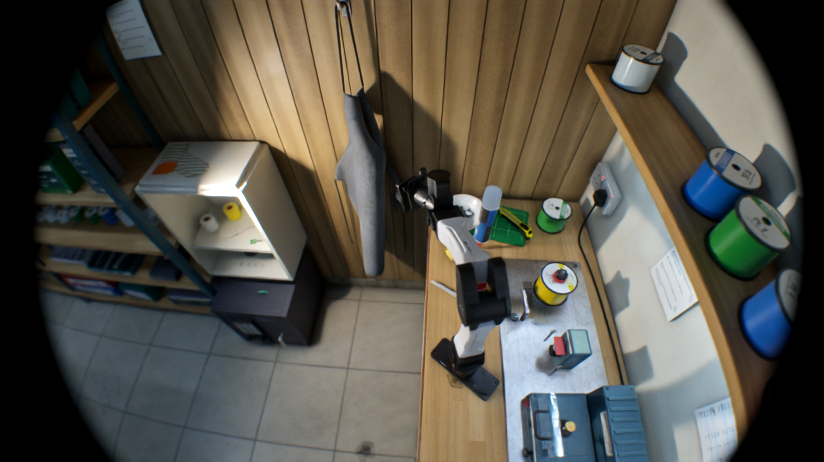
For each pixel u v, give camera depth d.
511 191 1.317
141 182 1.047
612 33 0.815
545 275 0.972
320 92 1.019
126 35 0.844
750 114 0.536
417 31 0.858
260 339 1.714
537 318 1.017
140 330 1.835
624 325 0.965
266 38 0.884
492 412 0.866
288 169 1.291
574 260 1.160
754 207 0.443
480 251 0.655
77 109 0.833
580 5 0.770
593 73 0.848
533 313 1.027
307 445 1.514
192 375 1.694
